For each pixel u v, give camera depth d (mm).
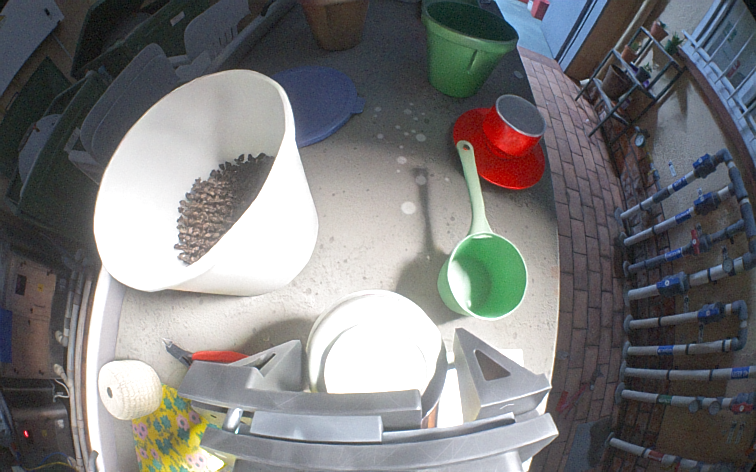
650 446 508
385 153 331
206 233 249
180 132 198
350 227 297
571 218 1192
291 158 157
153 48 501
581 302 1045
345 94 352
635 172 1137
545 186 322
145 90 565
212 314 262
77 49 599
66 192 775
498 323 264
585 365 941
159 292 266
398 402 63
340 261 285
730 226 357
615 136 1324
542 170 309
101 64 850
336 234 294
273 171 131
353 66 393
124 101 491
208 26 705
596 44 1229
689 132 612
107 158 521
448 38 256
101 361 189
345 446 52
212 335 254
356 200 308
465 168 254
